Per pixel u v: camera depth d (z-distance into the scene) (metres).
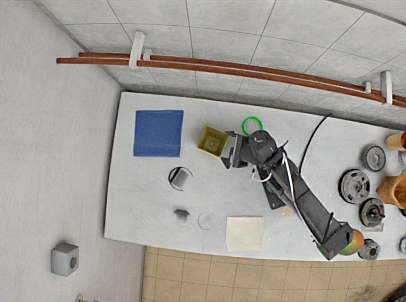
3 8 0.310
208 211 0.904
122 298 1.241
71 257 0.588
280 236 0.899
